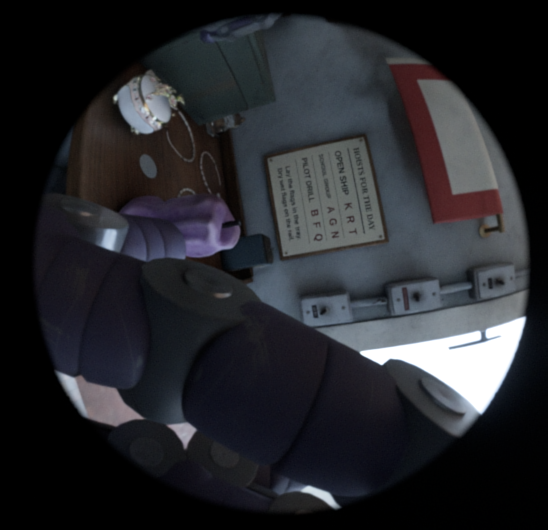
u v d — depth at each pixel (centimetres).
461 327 46.2
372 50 49.3
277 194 53.2
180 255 6.2
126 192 23.4
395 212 49.5
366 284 50.8
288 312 54.1
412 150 48.5
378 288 50.4
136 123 22.6
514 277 40.9
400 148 49.0
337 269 52.0
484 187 38.9
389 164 49.5
